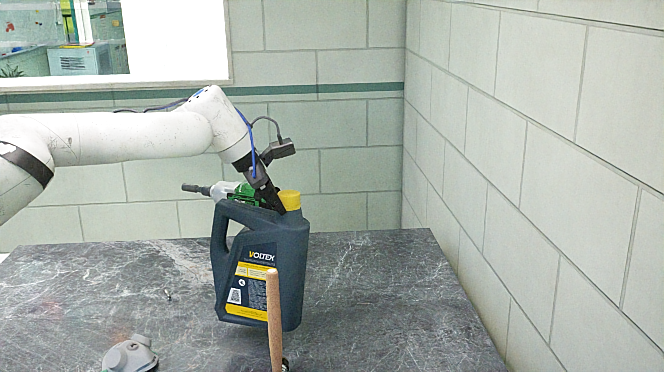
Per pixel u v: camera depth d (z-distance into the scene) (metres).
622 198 0.867
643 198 0.815
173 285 1.545
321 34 2.328
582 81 0.968
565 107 1.031
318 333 1.326
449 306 1.424
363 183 2.546
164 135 0.953
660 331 0.791
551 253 1.113
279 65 2.354
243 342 1.299
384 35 2.349
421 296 1.470
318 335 1.319
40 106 2.330
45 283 1.568
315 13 2.300
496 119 1.374
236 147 1.081
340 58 2.364
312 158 2.491
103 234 2.526
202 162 2.458
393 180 2.553
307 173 2.511
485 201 1.477
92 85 2.301
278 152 1.120
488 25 1.399
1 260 1.708
